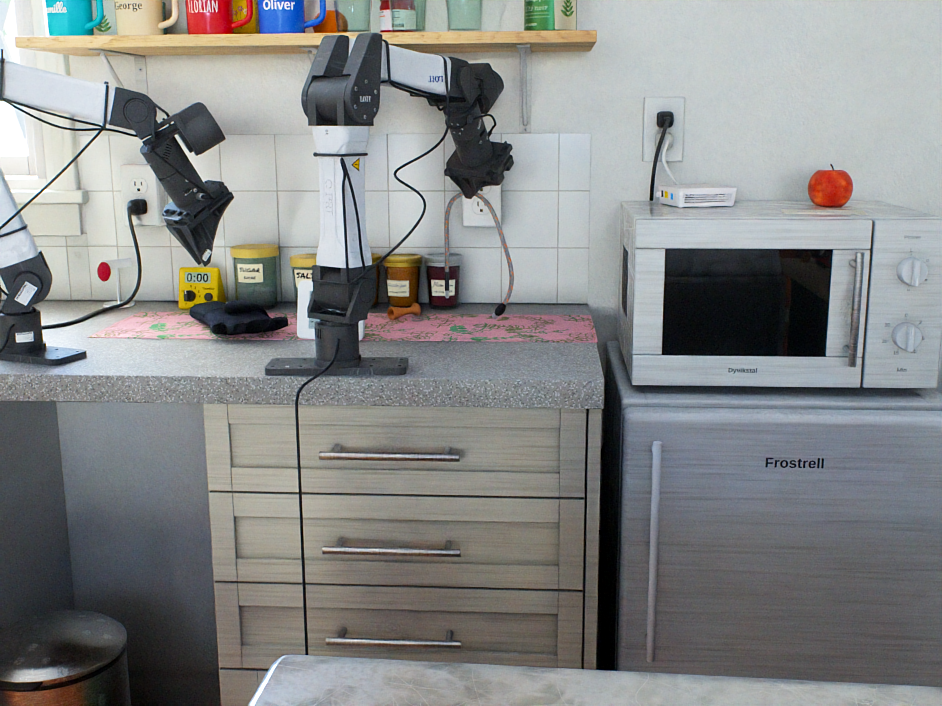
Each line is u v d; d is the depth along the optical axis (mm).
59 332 1813
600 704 543
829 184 1749
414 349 1666
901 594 1581
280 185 2050
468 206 1999
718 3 1931
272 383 1495
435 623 1608
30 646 1820
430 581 1586
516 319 1901
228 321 1775
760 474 1556
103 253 2103
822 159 1977
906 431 1528
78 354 1605
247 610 1625
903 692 553
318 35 1749
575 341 1712
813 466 1548
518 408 1519
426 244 2054
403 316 1935
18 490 2030
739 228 1580
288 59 2006
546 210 2024
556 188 2014
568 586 1572
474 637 1609
